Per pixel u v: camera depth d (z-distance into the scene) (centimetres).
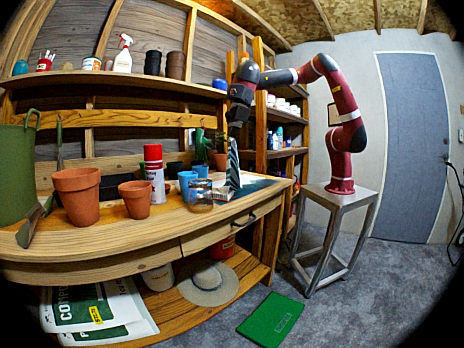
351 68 115.1
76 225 22.5
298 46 157.4
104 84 55.7
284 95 162.1
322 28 113.8
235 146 53.4
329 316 41.8
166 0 73.6
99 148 66.1
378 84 95.9
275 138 122.1
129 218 33.5
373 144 109.0
